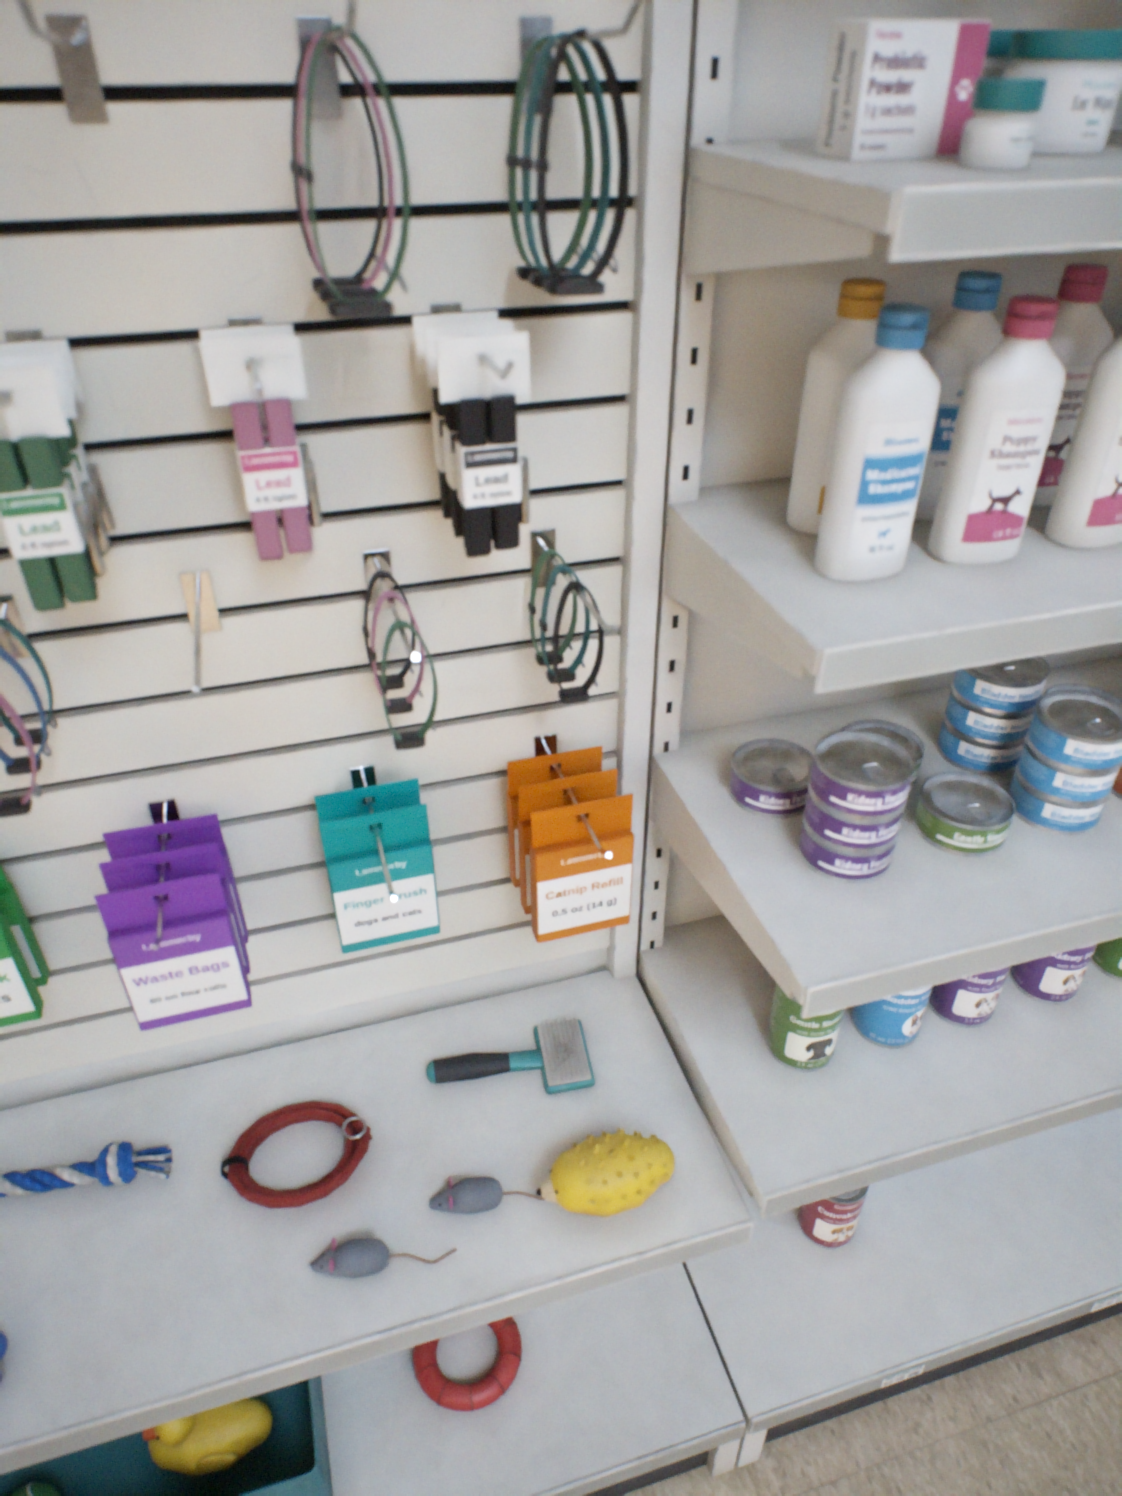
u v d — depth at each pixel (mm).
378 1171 1057
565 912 1005
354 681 947
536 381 840
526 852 1006
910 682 1176
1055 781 947
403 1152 1075
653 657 1011
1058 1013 1177
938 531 811
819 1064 1107
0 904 914
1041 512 902
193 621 866
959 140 679
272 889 1056
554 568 875
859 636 717
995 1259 1306
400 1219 1014
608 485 924
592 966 1290
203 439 800
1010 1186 1389
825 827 897
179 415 774
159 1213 1019
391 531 876
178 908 875
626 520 934
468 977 1218
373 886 972
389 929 1010
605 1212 990
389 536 878
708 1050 1134
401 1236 1000
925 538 856
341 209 739
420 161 726
